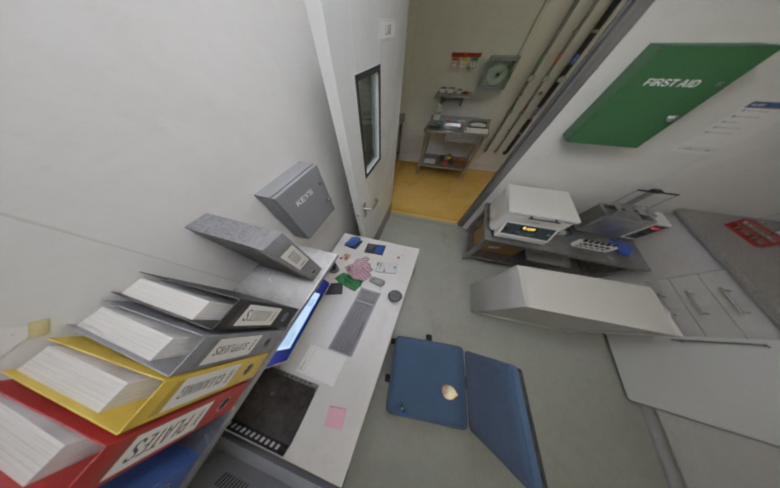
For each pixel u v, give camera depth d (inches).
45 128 10.83
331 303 43.56
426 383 41.22
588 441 46.13
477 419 34.27
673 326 38.24
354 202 43.28
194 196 18.91
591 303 41.55
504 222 56.70
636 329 41.49
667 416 43.75
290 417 30.97
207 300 15.53
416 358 44.33
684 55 28.91
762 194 46.76
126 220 15.10
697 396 40.02
